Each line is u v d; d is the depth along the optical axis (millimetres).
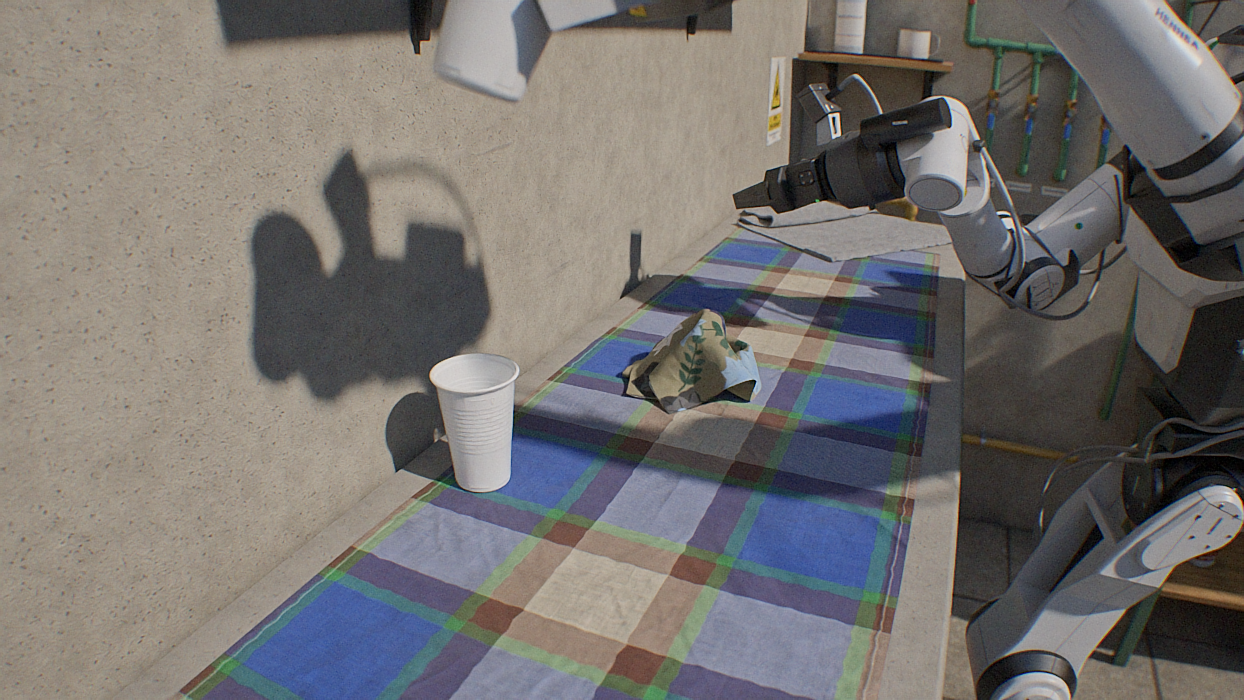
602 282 996
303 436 540
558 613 488
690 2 313
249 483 495
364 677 429
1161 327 756
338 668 434
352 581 509
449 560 535
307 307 523
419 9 557
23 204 318
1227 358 671
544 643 463
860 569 528
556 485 627
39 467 347
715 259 1219
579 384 800
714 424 724
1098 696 1606
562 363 850
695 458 668
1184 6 1559
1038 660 914
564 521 582
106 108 351
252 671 425
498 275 757
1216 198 369
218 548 475
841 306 1028
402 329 630
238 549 493
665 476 641
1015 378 2094
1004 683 923
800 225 1423
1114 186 887
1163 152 369
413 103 588
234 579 492
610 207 979
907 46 1816
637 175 1043
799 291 1081
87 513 378
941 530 569
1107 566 823
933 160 758
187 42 388
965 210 835
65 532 365
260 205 466
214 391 456
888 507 598
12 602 336
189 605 456
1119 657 1679
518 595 503
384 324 607
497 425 590
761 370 828
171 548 438
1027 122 1781
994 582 2021
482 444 590
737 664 447
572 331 938
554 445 686
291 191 489
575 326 944
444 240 663
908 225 1452
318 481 562
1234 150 349
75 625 374
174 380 426
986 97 1856
